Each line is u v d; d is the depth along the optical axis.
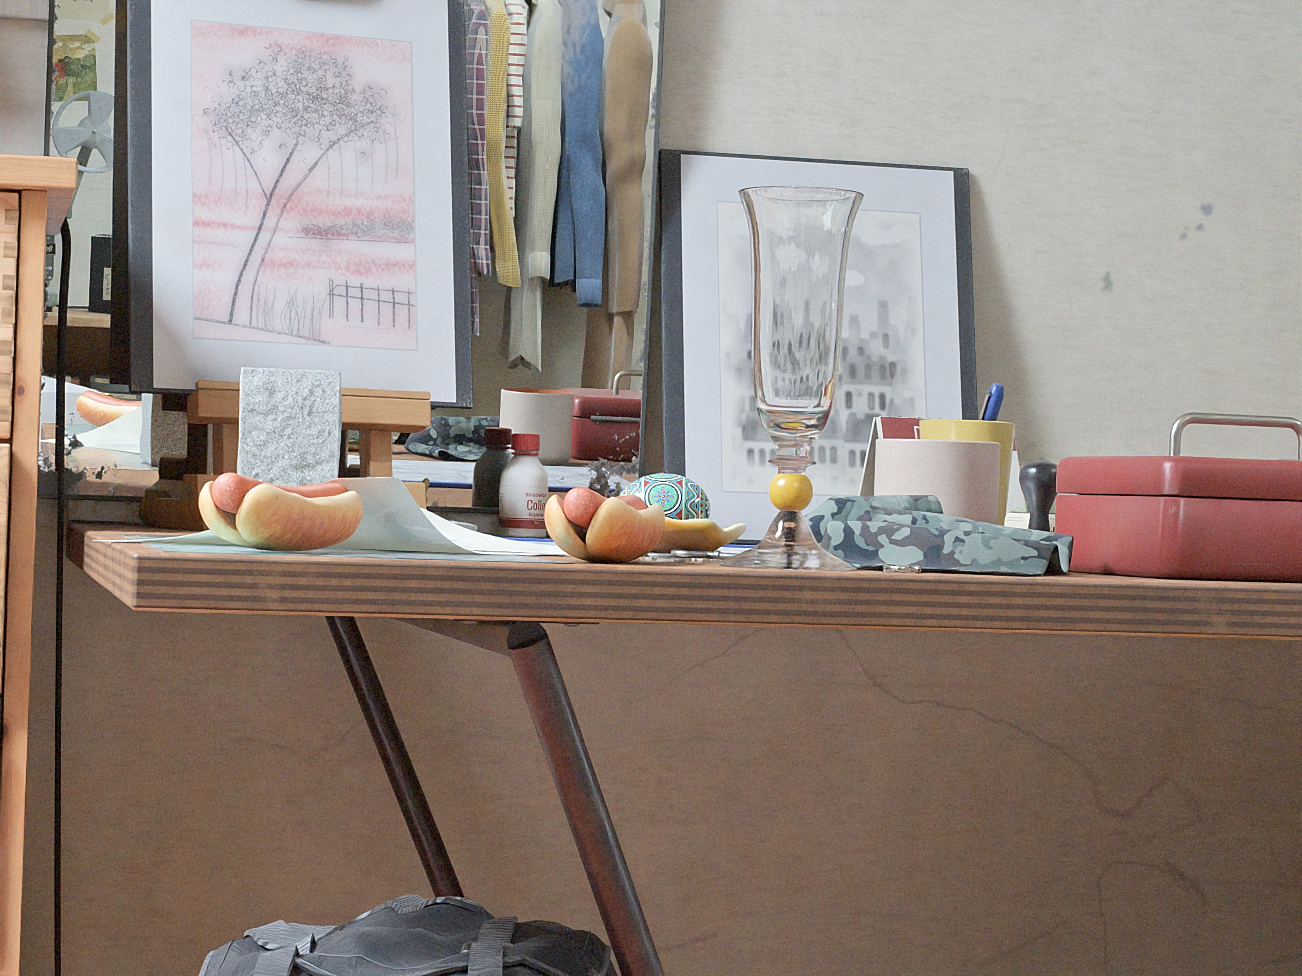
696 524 1.749
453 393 2.391
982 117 2.639
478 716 2.536
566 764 1.578
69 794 2.456
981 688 2.641
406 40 2.420
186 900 2.479
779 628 2.598
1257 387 2.702
